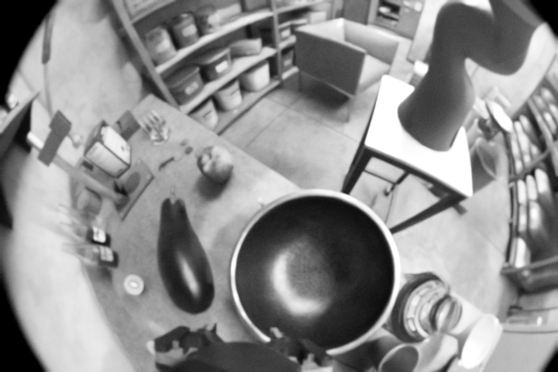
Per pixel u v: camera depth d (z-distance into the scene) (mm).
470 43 164
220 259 363
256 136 1571
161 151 494
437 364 222
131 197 420
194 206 413
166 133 499
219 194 423
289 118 1636
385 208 1262
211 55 1073
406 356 222
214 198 419
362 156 500
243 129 1610
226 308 321
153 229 393
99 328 174
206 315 314
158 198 427
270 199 413
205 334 113
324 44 1093
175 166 465
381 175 1140
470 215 1181
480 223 1139
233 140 1564
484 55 158
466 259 1039
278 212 311
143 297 320
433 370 216
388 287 236
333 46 1058
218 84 1188
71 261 223
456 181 395
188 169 457
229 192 424
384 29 2934
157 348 72
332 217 333
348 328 238
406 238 1164
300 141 1521
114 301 282
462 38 170
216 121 1514
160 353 71
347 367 251
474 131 972
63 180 351
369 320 225
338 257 345
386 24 2851
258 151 1500
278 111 1682
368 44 1254
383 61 1347
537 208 684
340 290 317
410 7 2037
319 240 359
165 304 318
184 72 1003
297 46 1281
